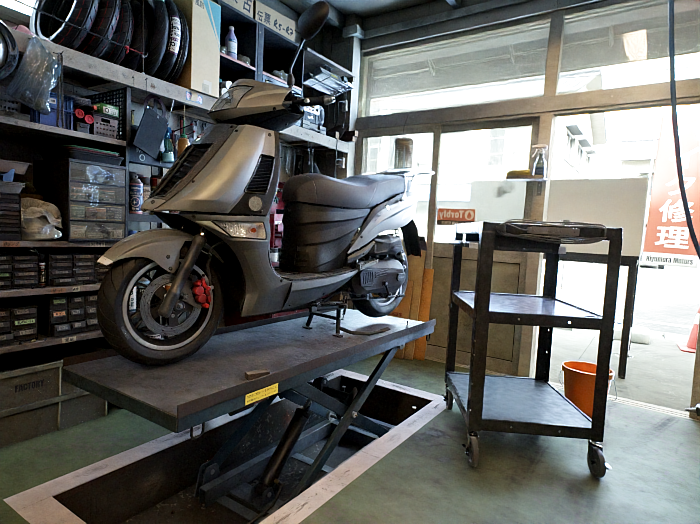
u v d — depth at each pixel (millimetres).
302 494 1707
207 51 2553
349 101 3802
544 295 2586
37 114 1967
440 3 3452
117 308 1498
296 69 3283
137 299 2533
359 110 3913
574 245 3507
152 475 1966
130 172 2566
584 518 1668
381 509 1643
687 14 3371
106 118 2198
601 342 1933
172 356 1642
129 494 1886
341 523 1555
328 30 4029
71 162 2088
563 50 3893
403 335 2351
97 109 2203
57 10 2278
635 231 3292
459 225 2463
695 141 4454
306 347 2011
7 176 1905
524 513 1673
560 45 3026
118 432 2124
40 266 2072
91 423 2203
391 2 3537
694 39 3413
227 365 1703
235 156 1626
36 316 2072
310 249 2056
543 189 3084
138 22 2278
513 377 2617
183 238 1639
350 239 2162
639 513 1723
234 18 2818
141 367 1633
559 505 1737
